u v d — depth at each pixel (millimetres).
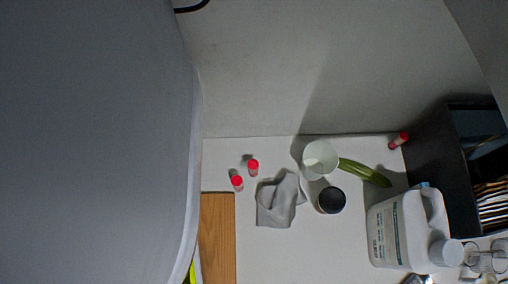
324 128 717
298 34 391
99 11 109
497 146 580
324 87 529
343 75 490
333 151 624
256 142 744
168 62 225
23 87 67
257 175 705
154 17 186
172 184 228
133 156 151
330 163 650
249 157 726
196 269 421
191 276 422
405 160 698
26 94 68
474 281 497
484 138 508
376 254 559
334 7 339
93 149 109
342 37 394
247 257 617
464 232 442
